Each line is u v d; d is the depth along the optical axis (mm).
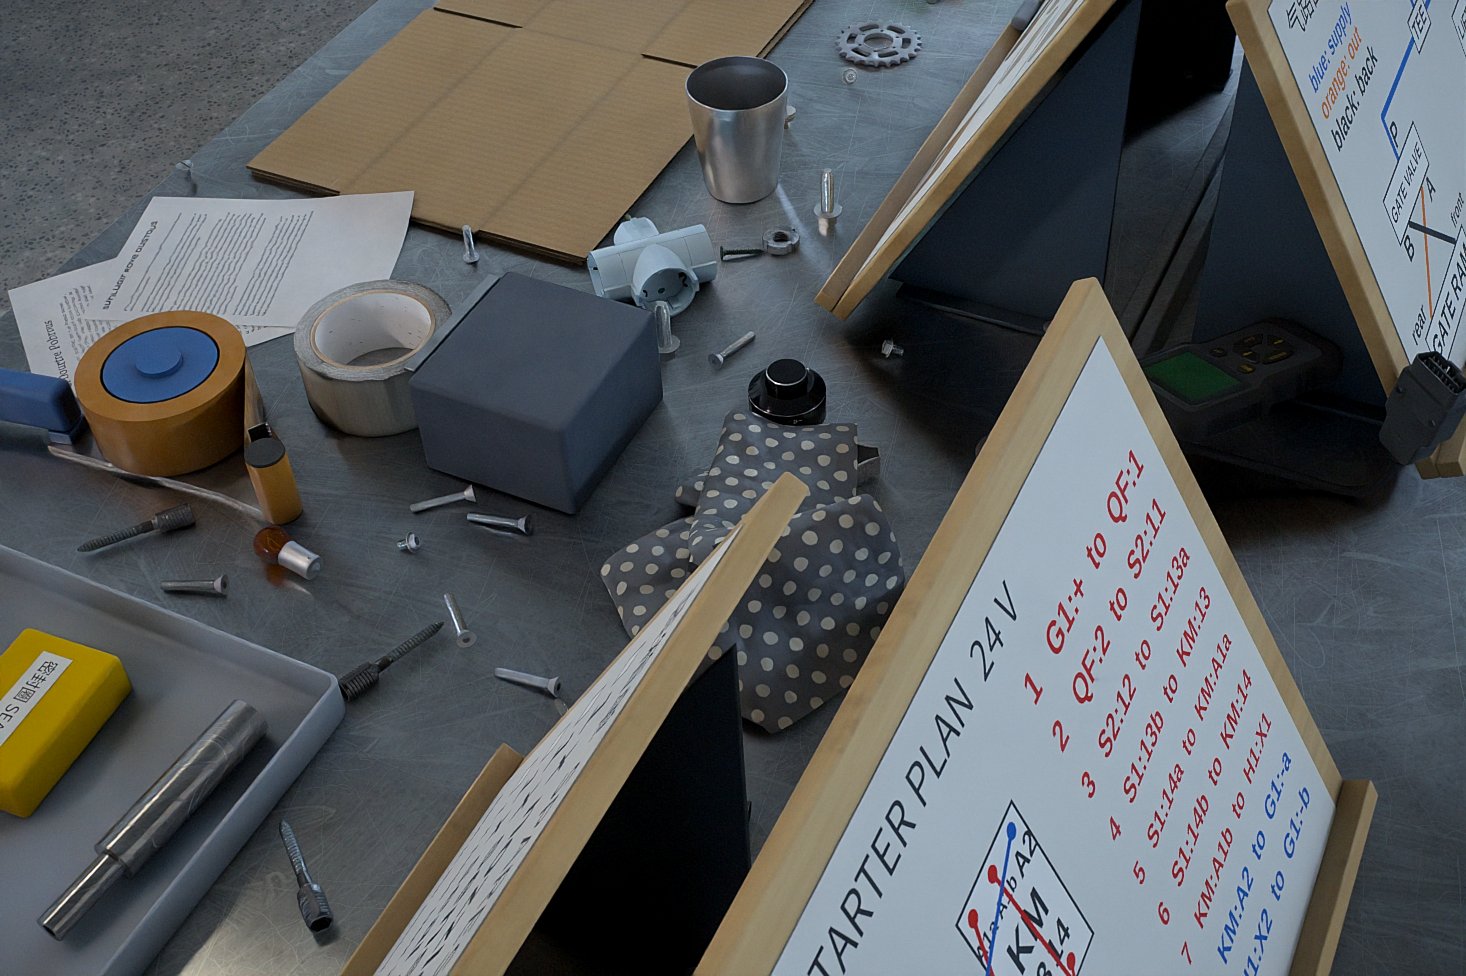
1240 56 1407
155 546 1066
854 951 563
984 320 1183
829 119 1367
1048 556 684
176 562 1056
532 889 542
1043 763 664
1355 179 989
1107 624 714
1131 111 1357
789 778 923
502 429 1040
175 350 1109
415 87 1414
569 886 849
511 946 530
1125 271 1216
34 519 1088
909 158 1325
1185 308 1184
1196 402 1009
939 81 1399
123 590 1041
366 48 1475
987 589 648
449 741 951
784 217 1278
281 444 1044
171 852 903
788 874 544
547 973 848
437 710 966
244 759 944
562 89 1402
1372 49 1035
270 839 910
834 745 576
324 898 872
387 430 1125
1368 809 866
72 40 3184
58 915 856
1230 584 807
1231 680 795
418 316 1161
